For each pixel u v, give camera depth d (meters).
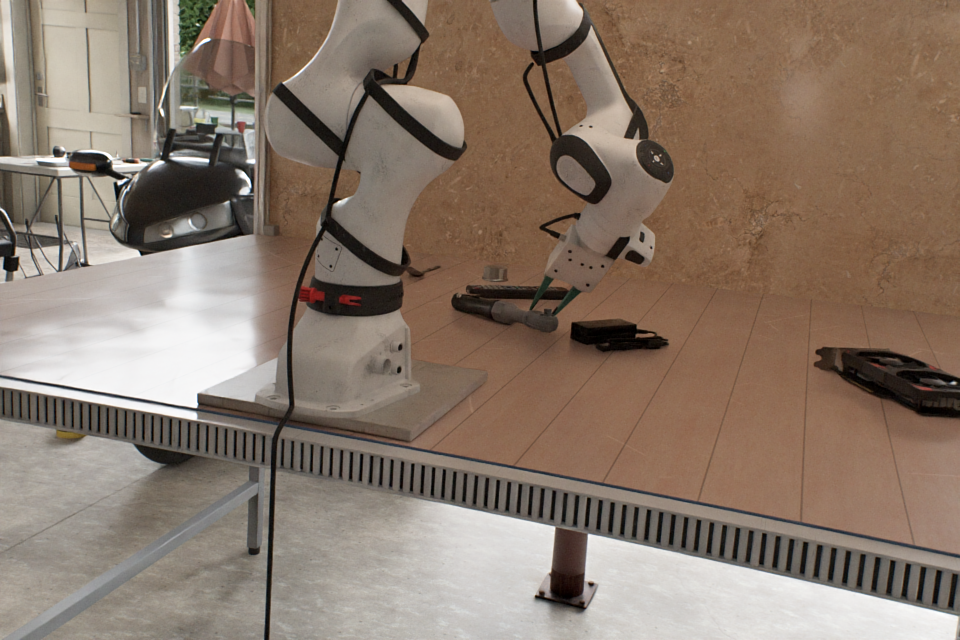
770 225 2.210
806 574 0.981
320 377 1.183
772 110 2.167
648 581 2.779
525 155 2.360
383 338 1.239
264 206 2.582
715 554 1.007
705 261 2.269
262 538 2.877
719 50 2.180
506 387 1.385
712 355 1.648
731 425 1.289
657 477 1.090
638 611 2.614
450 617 2.516
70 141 8.020
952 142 2.072
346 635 2.407
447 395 1.281
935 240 2.114
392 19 1.208
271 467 1.118
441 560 2.810
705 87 2.202
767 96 2.165
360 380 1.206
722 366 1.582
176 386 1.294
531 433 1.202
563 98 2.306
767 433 1.268
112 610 2.467
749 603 2.706
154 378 1.322
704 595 2.728
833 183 2.155
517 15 1.384
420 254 2.465
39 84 7.994
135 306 1.716
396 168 1.193
